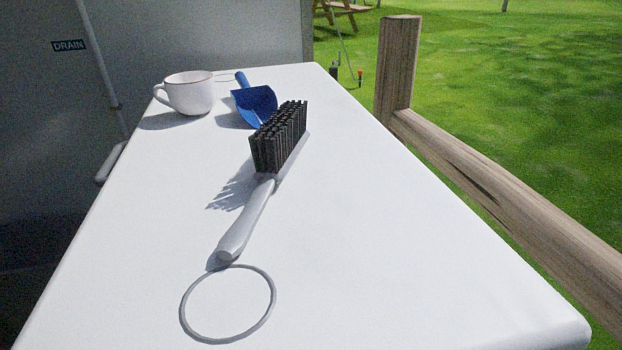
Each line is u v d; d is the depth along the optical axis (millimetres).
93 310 296
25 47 1005
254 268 328
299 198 427
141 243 368
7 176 1179
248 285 312
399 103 946
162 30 1056
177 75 701
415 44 871
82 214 1252
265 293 303
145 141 598
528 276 305
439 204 402
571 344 261
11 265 1242
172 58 1102
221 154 541
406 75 908
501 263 320
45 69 1044
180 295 306
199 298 302
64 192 1252
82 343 269
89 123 1149
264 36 1126
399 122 913
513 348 254
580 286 445
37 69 1039
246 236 348
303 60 1189
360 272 319
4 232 1215
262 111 689
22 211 1255
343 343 259
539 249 505
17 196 1222
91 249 364
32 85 1058
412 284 304
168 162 526
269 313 284
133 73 1100
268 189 417
